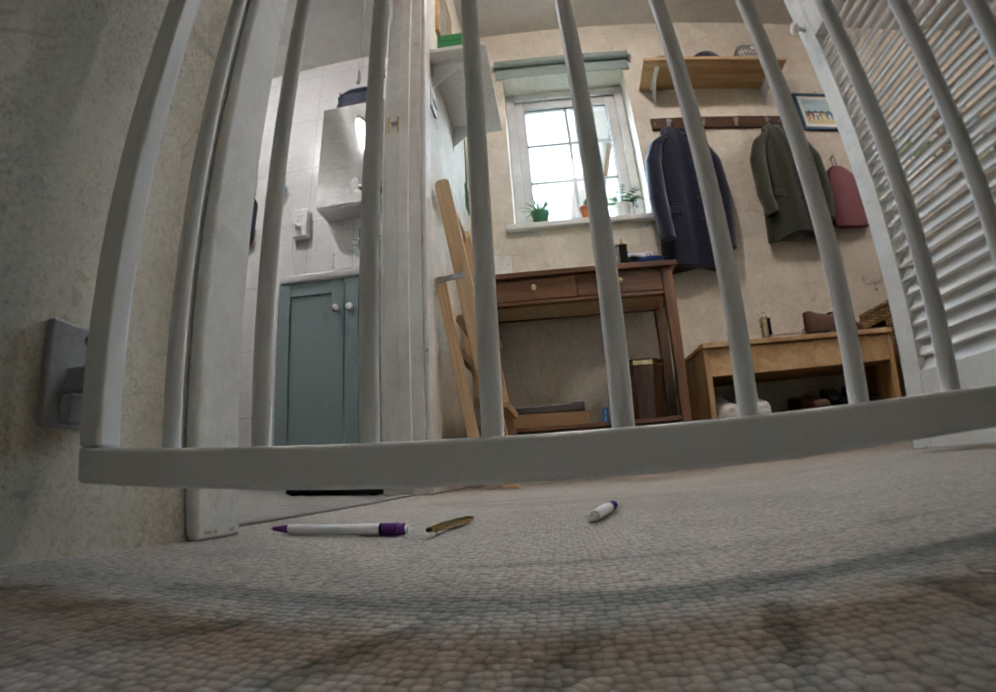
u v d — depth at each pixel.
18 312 0.259
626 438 0.229
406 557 0.338
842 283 0.232
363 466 0.242
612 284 0.250
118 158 0.348
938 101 0.250
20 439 0.254
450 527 0.486
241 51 0.511
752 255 2.253
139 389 0.369
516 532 0.448
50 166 0.282
